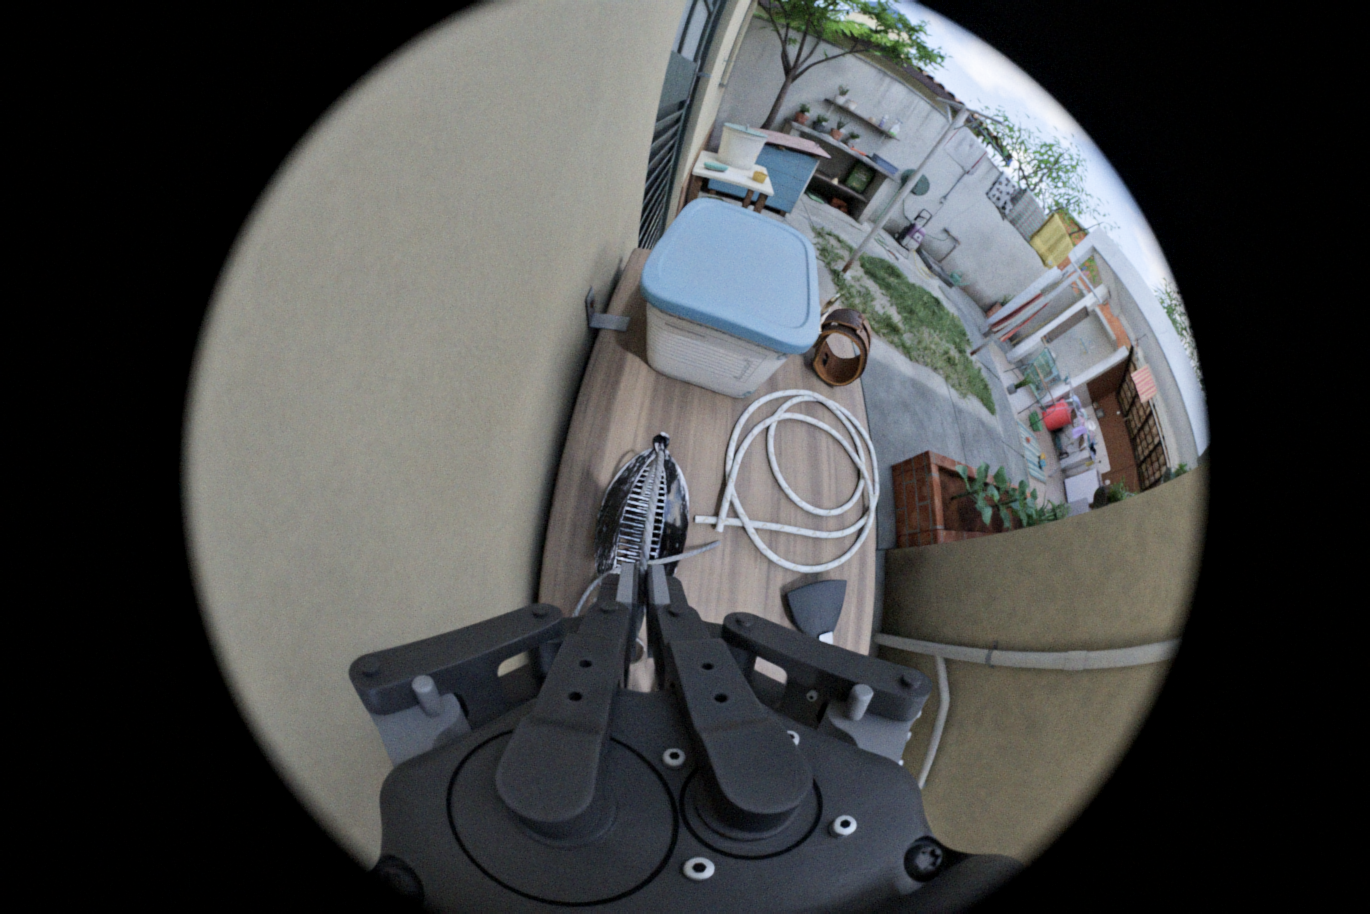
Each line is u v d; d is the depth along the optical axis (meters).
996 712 0.385
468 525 0.112
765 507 0.251
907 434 1.445
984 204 1.489
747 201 1.353
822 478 0.273
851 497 0.275
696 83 0.377
